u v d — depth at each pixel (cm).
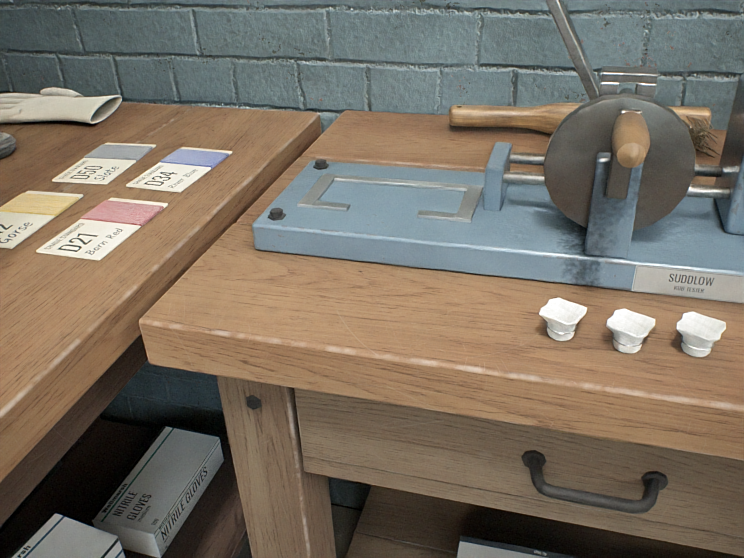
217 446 138.1
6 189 85.8
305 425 67.8
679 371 51.6
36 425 54.3
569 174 59.8
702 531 61.3
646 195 58.9
